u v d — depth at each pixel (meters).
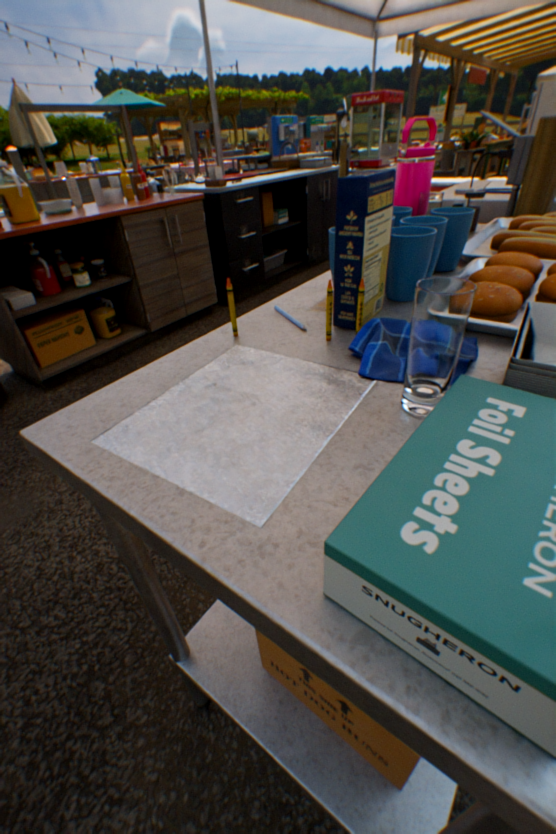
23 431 0.443
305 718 0.709
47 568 1.319
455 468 0.269
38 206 5.539
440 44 5.874
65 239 2.567
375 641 0.236
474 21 5.358
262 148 18.874
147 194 2.648
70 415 0.463
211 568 0.284
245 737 0.911
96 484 0.364
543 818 0.173
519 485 0.252
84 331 2.469
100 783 0.861
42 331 2.258
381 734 0.551
